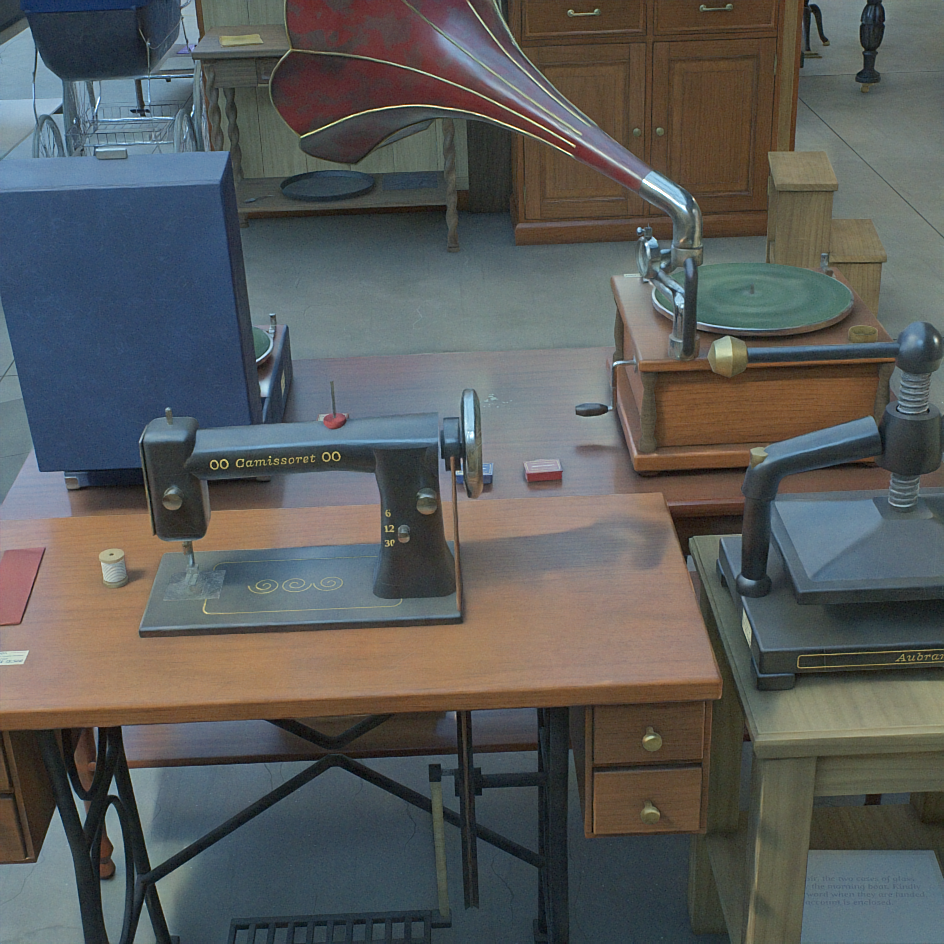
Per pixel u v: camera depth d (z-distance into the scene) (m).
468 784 1.738
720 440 2.144
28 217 1.834
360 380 2.510
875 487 2.098
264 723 2.381
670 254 2.112
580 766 1.729
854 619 1.726
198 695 1.578
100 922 1.862
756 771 1.702
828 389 2.114
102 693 1.587
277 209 5.239
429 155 5.664
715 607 1.868
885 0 9.836
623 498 1.953
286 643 1.664
